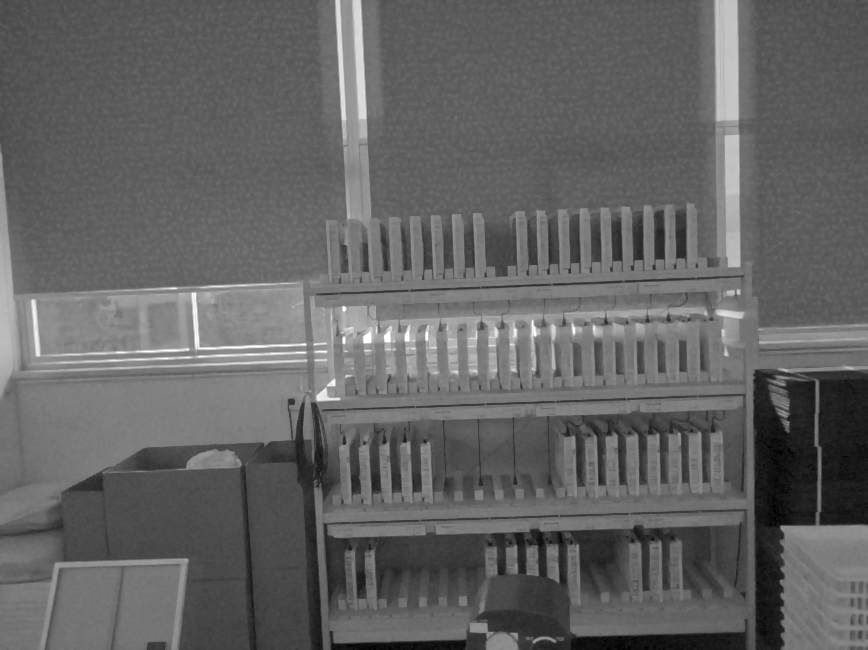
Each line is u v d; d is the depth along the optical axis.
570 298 3.598
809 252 3.549
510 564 3.264
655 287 2.990
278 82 3.553
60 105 3.590
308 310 3.079
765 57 3.482
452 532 3.095
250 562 3.252
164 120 3.582
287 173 3.586
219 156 3.589
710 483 3.214
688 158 3.529
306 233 3.607
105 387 3.753
